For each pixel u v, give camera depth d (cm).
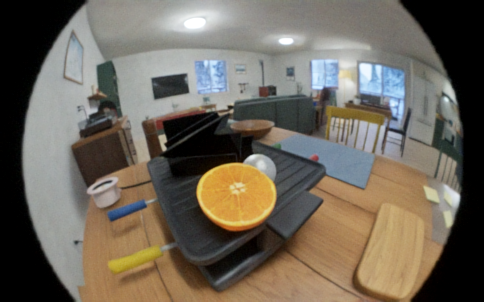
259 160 17.1
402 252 11.8
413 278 5.9
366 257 14.3
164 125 26.5
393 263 11.2
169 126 27.0
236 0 157.8
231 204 12.4
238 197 13.0
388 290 7.8
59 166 52.2
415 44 101.7
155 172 24.7
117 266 11.2
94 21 75.9
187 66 410.3
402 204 22.2
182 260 19.5
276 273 17.2
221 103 526.1
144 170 47.4
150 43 267.4
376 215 21.8
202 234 13.2
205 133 21.7
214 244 12.1
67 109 71.2
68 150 70.4
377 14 101.8
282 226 12.9
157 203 31.9
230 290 15.4
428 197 19.1
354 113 82.0
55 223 29.9
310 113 264.0
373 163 40.0
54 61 26.2
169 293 14.3
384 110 174.6
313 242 20.9
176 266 18.4
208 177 14.6
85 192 86.3
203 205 12.1
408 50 158.4
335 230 22.1
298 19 221.9
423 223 13.5
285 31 300.1
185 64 404.2
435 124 172.7
